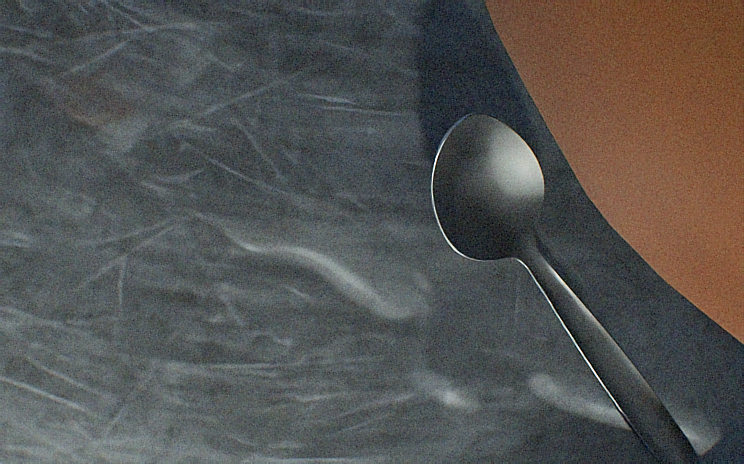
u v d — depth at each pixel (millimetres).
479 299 369
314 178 344
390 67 348
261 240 341
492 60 360
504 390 377
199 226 333
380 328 358
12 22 306
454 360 369
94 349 327
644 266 391
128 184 324
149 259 329
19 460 322
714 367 408
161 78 324
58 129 315
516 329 376
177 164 329
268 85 335
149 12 320
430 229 360
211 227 335
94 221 322
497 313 372
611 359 389
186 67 326
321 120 342
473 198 361
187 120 328
